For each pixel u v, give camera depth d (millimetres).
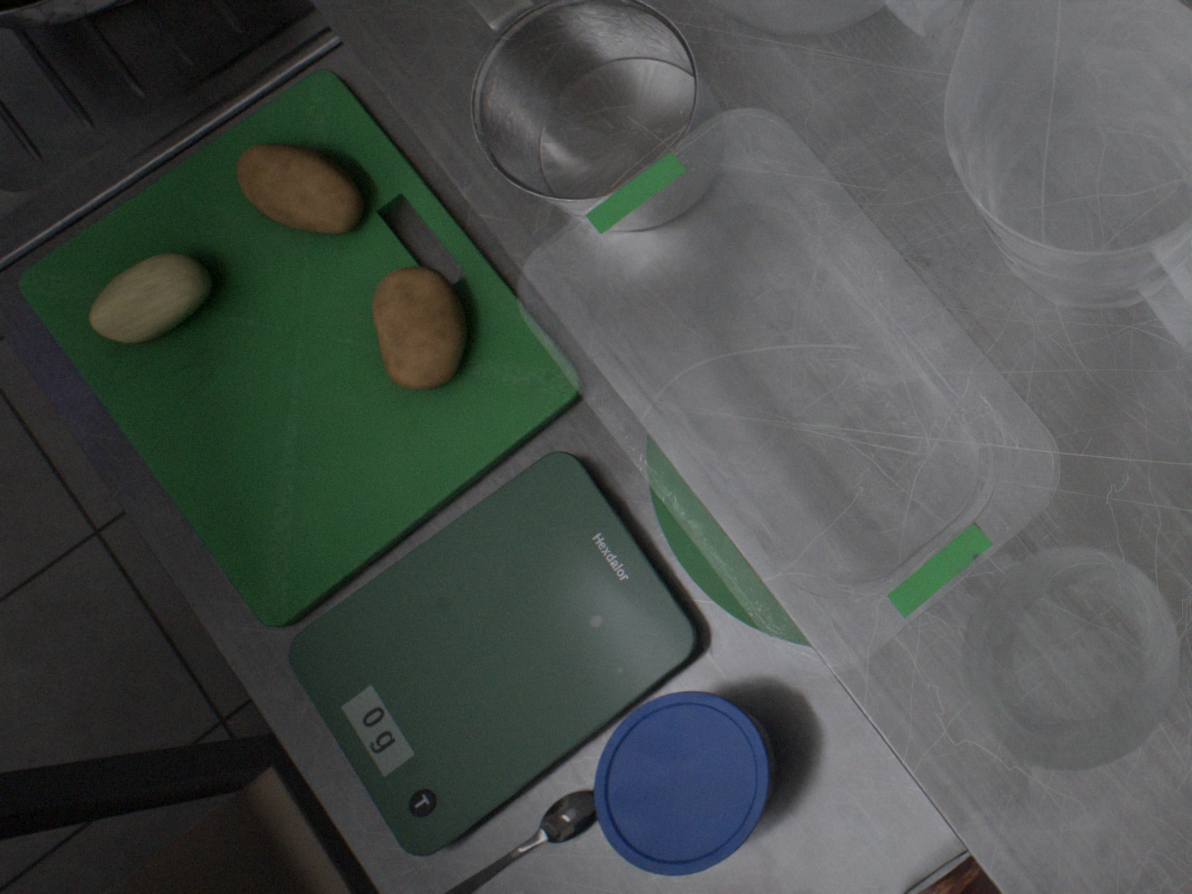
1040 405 506
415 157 1118
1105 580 489
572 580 1006
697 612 1021
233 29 1157
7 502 1944
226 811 1613
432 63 545
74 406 1067
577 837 981
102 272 1083
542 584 1006
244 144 1110
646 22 507
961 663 482
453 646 995
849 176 530
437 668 991
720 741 923
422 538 1037
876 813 983
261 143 1110
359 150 1108
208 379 1059
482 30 548
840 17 548
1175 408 505
